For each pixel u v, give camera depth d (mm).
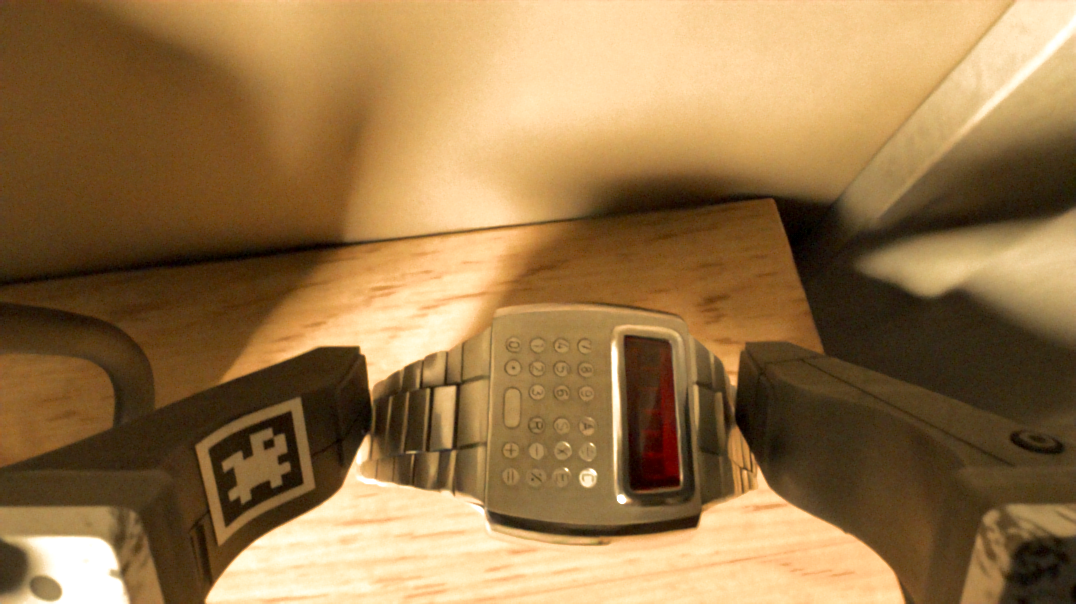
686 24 122
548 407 112
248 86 121
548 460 109
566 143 152
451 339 168
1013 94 133
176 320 167
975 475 60
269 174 146
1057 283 309
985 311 337
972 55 139
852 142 169
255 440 102
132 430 94
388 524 150
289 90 123
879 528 99
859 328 283
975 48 138
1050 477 60
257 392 107
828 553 151
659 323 119
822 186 189
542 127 145
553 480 108
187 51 111
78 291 169
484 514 107
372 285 173
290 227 168
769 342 127
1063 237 252
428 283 173
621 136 152
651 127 151
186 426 95
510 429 111
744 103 147
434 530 150
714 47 129
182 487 90
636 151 159
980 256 220
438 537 150
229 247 172
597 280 175
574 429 111
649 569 149
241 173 144
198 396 106
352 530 150
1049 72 128
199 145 134
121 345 126
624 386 113
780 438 110
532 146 151
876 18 128
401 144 143
